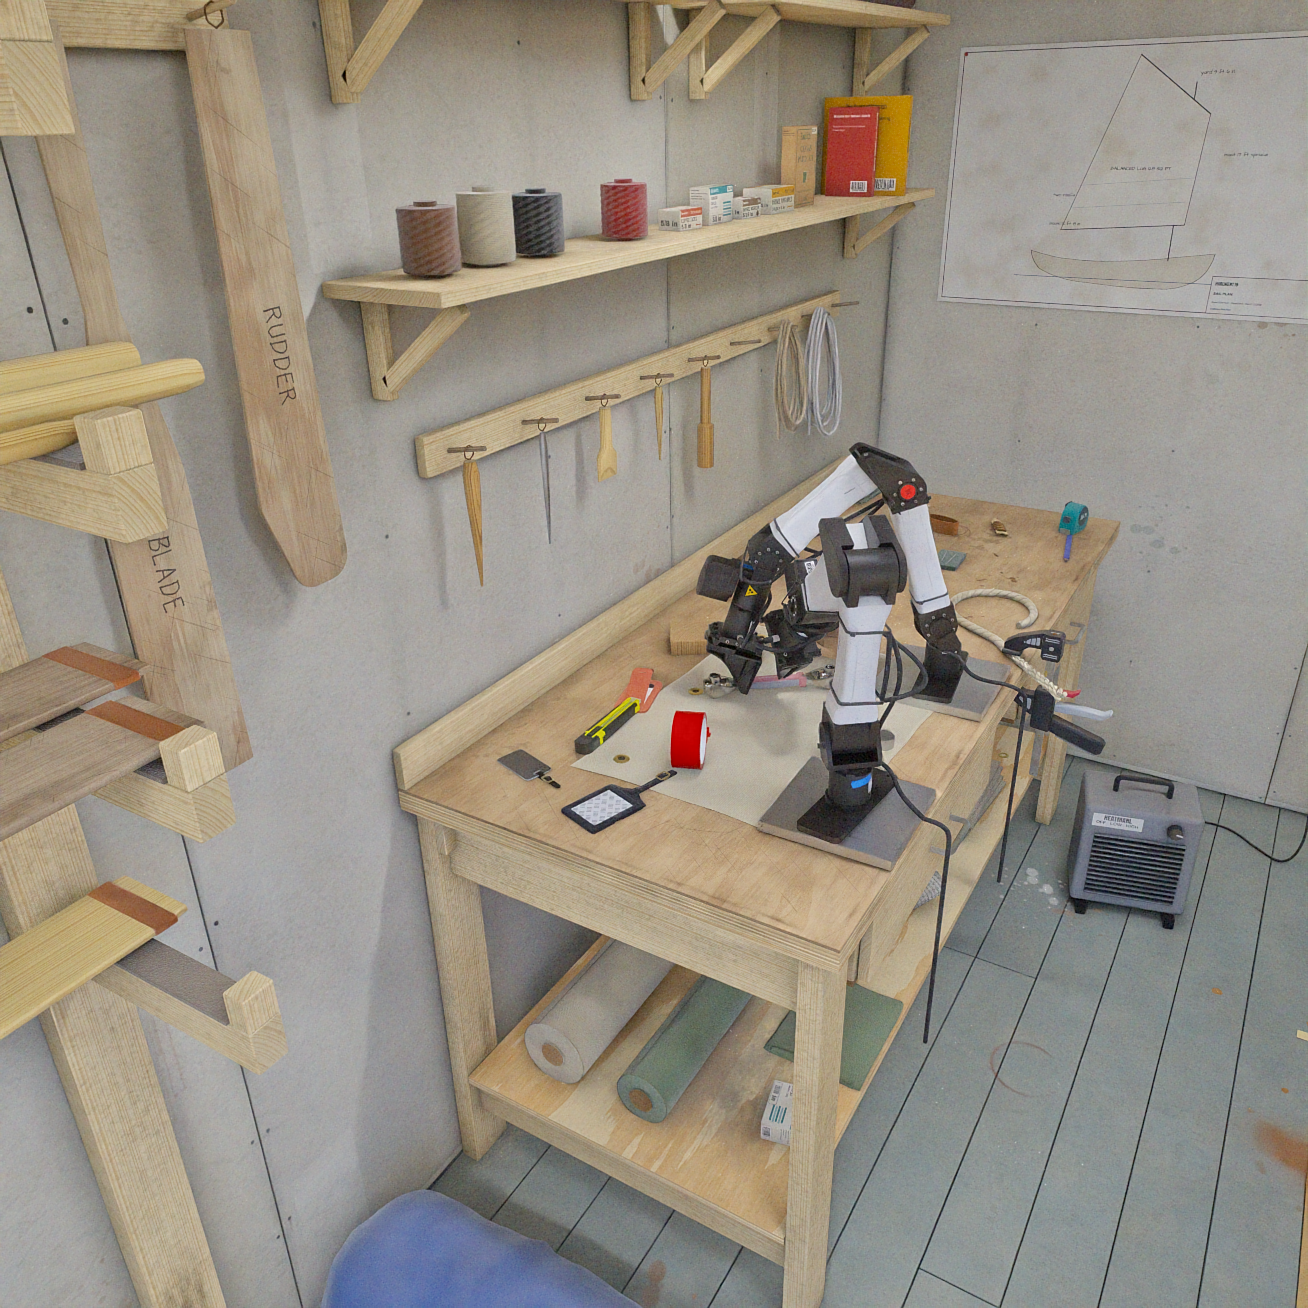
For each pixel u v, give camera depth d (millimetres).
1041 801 3041
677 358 2143
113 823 1302
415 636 1691
